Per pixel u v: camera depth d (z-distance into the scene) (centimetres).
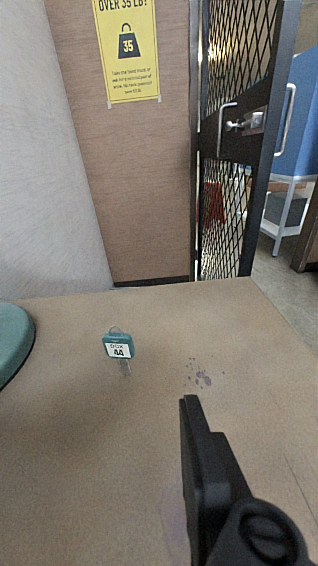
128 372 19.4
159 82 110.2
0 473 14.1
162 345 22.1
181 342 22.2
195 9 95.3
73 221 104.1
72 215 103.6
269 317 24.0
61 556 10.8
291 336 21.4
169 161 131.3
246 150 56.7
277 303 152.5
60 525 11.8
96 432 15.7
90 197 138.4
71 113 116.0
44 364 21.5
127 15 96.2
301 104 149.3
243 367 19.0
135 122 119.5
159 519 11.6
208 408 16.4
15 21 68.7
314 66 134.6
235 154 65.4
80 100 113.0
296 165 162.9
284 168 175.9
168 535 11.1
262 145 47.5
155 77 108.9
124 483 13.1
